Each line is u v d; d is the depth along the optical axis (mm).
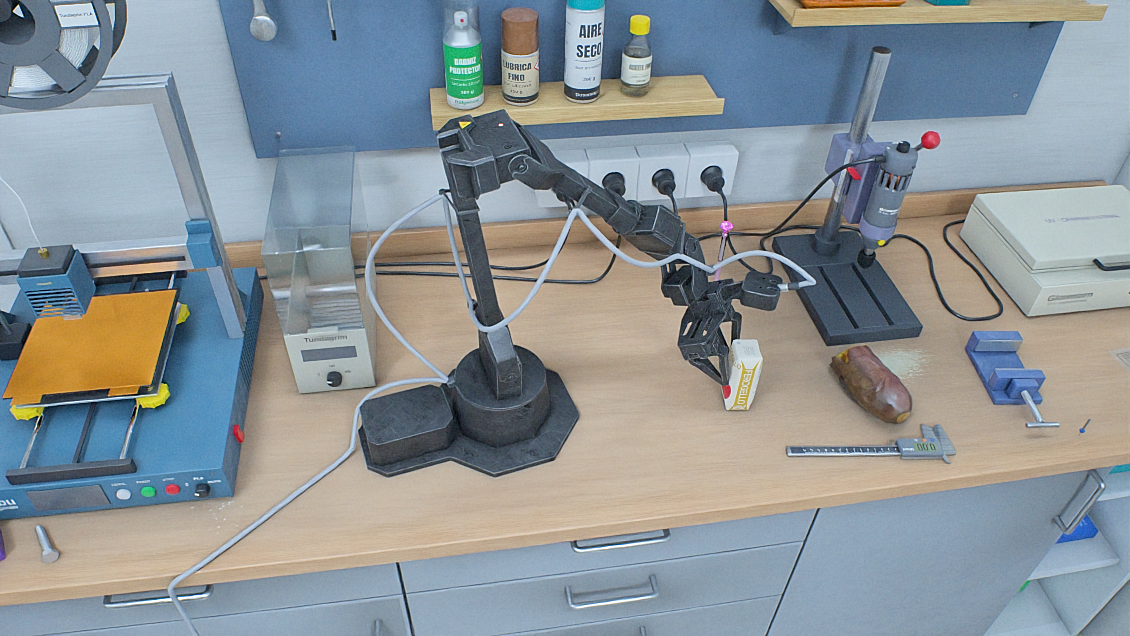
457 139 889
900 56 1312
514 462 1106
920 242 1502
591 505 1071
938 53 1318
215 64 1174
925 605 1483
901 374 1260
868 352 1212
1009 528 1336
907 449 1135
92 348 1079
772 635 1456
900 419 1148
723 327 1328
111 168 1254
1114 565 1635
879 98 1359
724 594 1320
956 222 1555
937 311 1371
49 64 837
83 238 1327
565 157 1350
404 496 1073
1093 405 1221
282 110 1207
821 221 1539
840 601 1410
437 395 1130
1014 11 1169
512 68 1148
